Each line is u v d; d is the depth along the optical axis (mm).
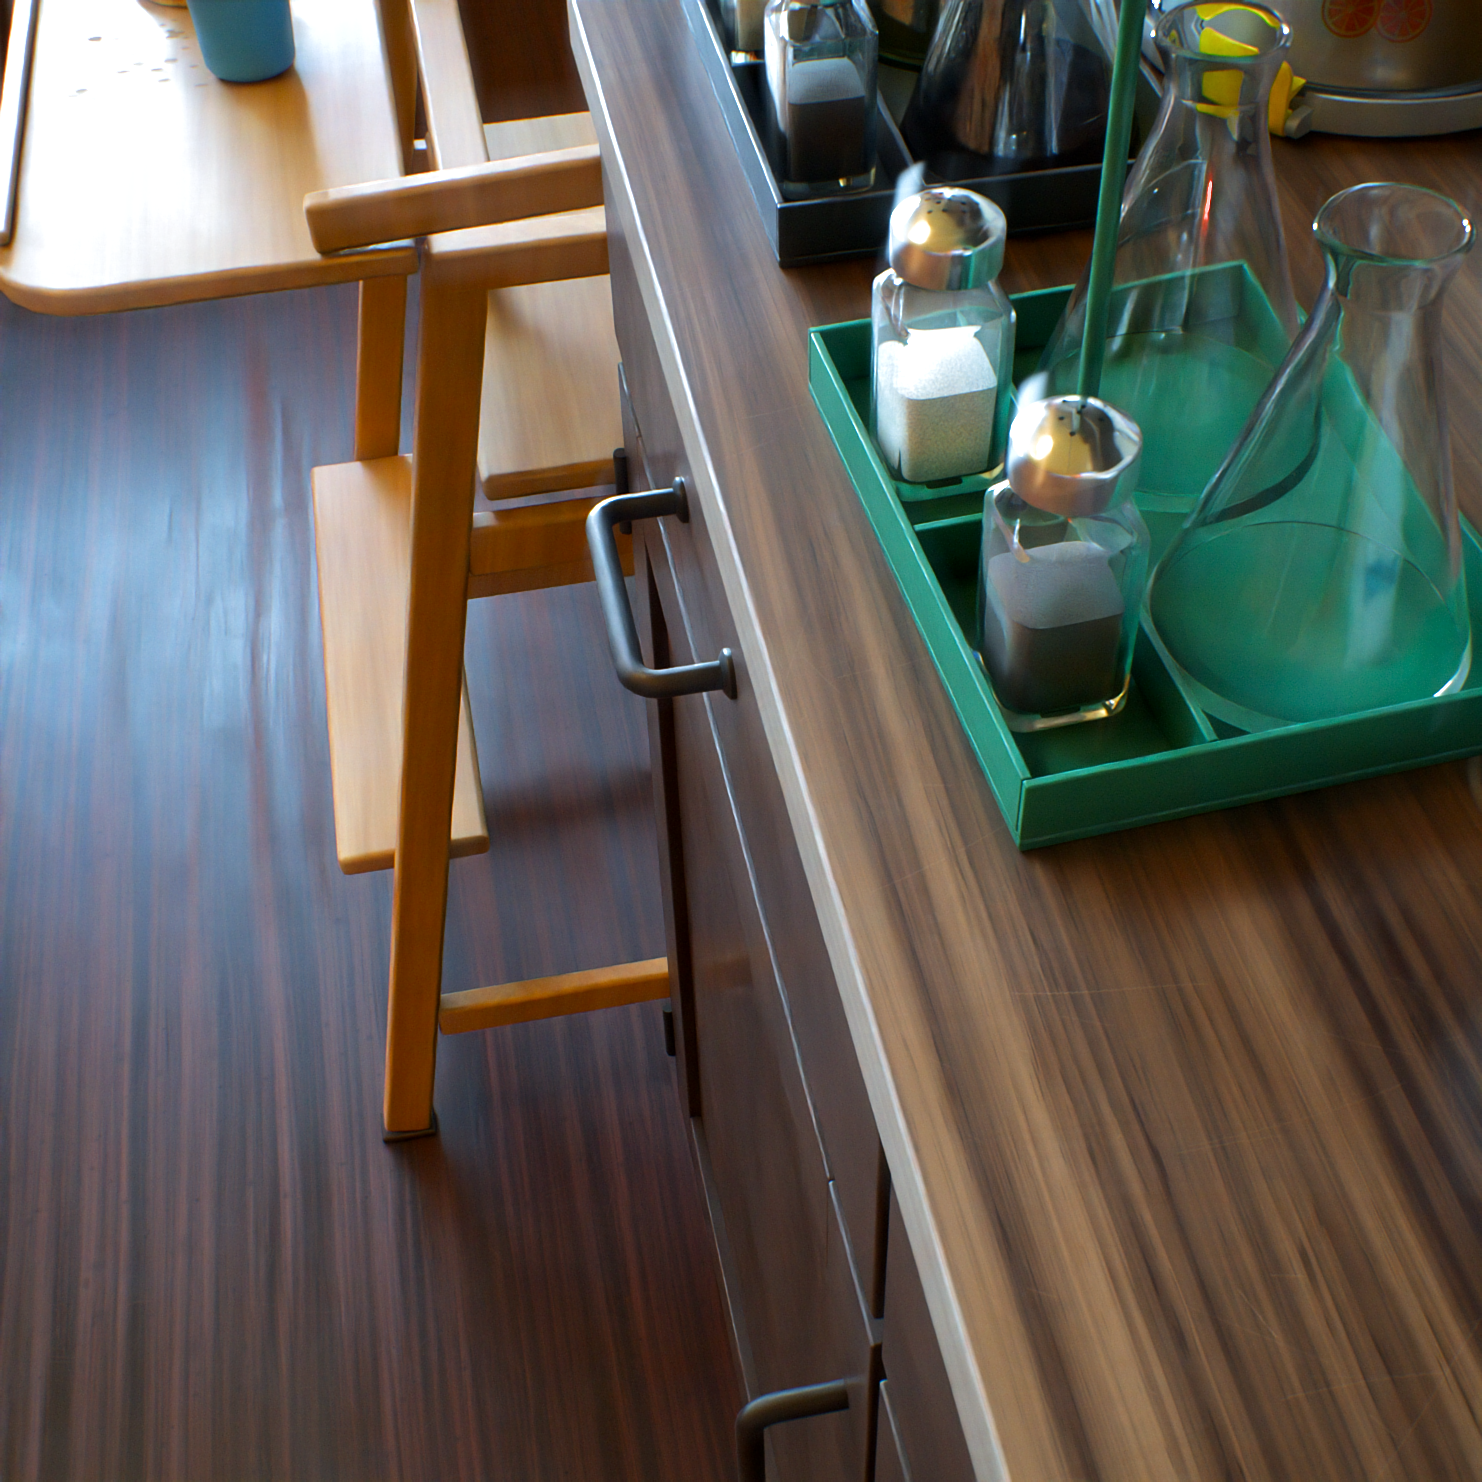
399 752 1269
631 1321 1400
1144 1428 401
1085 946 485
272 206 1024
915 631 563
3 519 2026
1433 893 493
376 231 983
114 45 1149
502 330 1249
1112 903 494
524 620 1901
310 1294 1421
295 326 2247
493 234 1032
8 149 1055
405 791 1269
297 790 1758
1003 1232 432
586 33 811
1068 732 529
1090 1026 468
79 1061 1564
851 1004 495
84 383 2183
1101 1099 454
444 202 979
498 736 1797
